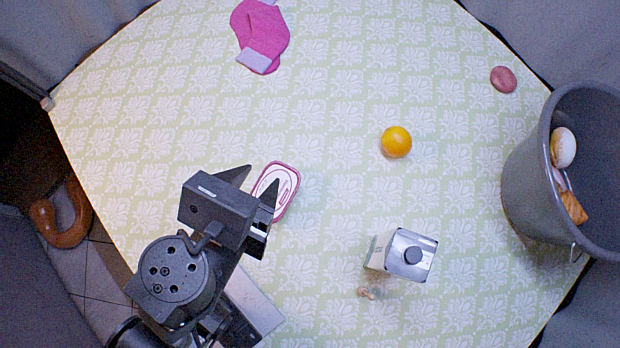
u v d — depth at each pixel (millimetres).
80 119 722
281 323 606
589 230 561
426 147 703
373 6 808
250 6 796
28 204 1505
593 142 583
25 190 1527
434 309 611
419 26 792
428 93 739
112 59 768
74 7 637
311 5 807
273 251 644
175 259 245
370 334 600
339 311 613
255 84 742
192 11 805
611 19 516
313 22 791
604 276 561
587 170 620
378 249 543
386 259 460
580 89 492
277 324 596
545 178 442
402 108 727
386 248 486
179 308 235
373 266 531
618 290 508
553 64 699
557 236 495
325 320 608
